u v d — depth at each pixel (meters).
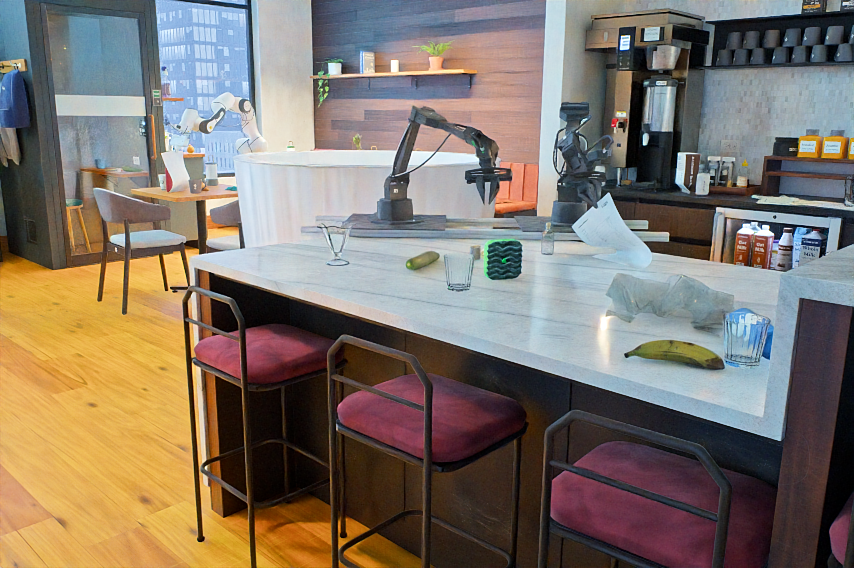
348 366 2.271
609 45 4.303
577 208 2.690
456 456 1.519
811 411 1.057
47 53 5.720
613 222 2.211
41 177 5.871
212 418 2.333
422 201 3.560
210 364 2.073
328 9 8.482
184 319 2.098
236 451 2.338
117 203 4.639
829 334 1.024
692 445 1.094
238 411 2.364
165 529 2.322
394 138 8.061
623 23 4.250
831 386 1.033
